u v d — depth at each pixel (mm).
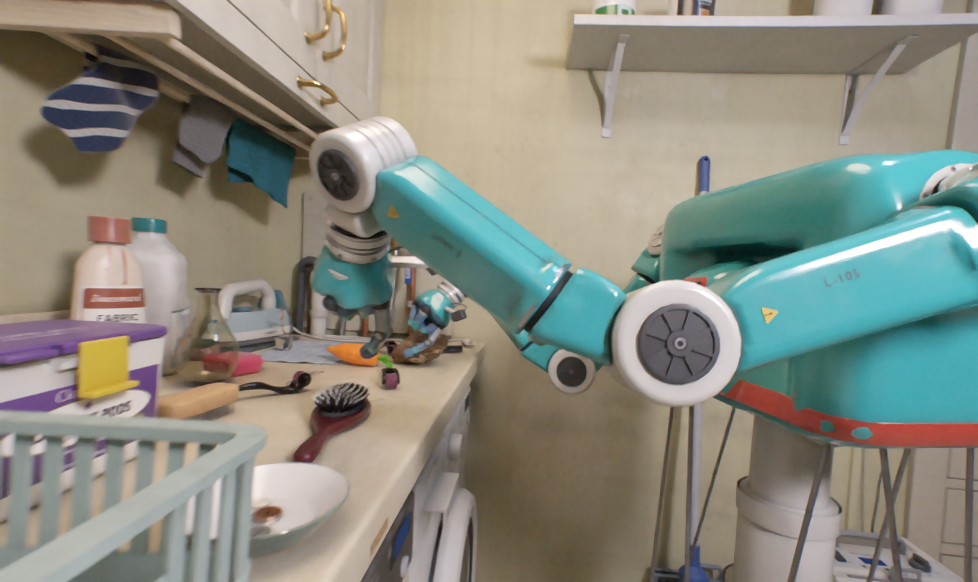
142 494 191
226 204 1189
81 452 276
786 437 640
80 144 670
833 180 475
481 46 1315
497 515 1396
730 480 1349
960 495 1295
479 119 1327
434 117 1335
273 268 1390
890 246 347
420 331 967
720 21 1052
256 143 1065
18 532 279
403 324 1362
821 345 350
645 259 927
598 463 1369
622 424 1357
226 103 865
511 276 363
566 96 1309
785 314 349
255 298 1304
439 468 818
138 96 749
